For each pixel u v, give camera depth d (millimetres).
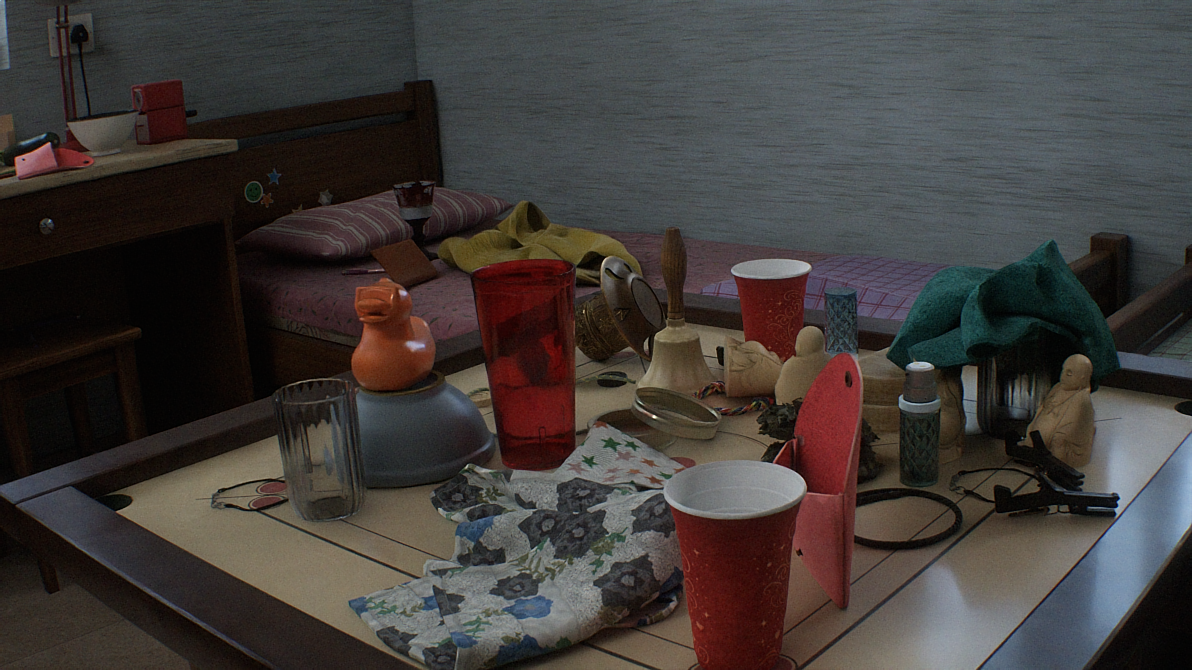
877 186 2378
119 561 841
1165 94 1927
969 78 2183
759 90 2515
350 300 2283
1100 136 2032
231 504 983
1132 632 681
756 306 1208
